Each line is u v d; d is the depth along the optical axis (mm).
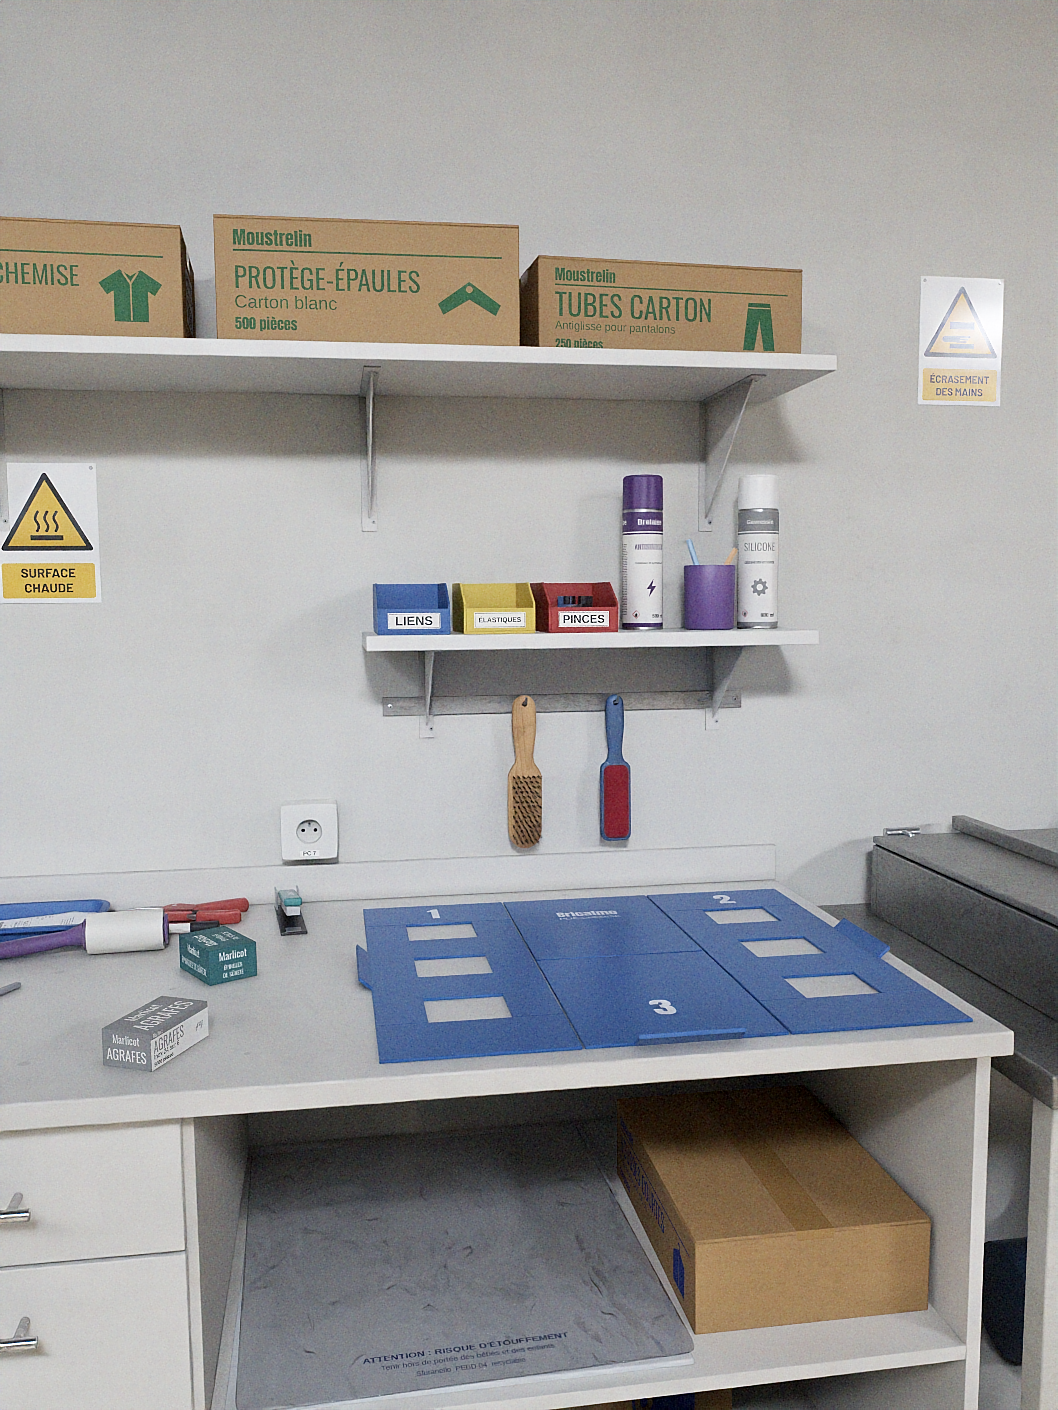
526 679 1895
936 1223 1432
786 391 1805
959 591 1999
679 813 1958
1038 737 2050
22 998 1419
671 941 1619
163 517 1781
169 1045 1224
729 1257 1388
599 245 1844
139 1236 1180
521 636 1684
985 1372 1797
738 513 1840
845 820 2007
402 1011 1354
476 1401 1281
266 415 1790
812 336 1914
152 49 1713
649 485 1792
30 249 1480
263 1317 1421
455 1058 1225
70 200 1716
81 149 1711
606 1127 1939
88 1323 1180
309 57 1749
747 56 1852
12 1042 1278
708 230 1869
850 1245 1411
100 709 1794
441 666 1871
